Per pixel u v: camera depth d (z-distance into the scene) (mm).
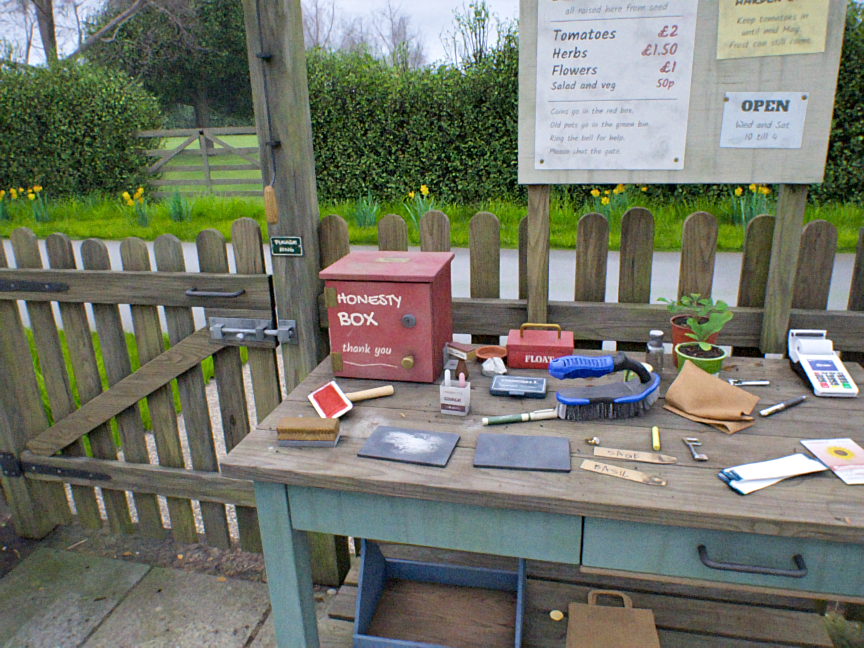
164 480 1905
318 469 1003
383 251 1436
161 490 1921
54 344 1876
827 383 1180
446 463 1002
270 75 1441
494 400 1216
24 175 9533
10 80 9706
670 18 1207
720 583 935
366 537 1060
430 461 1003
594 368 1104
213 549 2062
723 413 1082
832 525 826
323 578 1880
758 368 1311
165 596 1859
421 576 1490
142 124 9795
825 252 1359
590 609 1393
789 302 1339
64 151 9239
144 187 9589
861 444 1009
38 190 9651
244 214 8470
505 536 996
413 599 1440
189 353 1737
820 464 940
